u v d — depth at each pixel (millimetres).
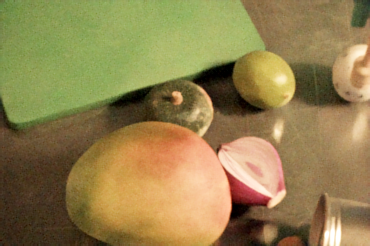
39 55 1064
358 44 1120
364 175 1023
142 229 881
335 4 1152
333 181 1017
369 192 1012
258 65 1018
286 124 1053
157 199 873
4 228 963
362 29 1133
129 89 1047
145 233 883
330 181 1017
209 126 1045
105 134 1031
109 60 1067
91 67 1060
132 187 875
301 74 1091
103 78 1053
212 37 1093
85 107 1038
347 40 1123
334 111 1066
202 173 887
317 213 957
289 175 1018
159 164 881
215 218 895
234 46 1088
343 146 1042
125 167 882
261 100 1024
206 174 889
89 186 889
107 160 891
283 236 978
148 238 886
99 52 1072
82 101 1035
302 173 1020
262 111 1060
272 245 971
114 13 1104
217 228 903
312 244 965
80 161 917
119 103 1054
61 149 1018
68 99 1035
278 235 978
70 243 959
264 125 1050
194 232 887
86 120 1039
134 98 1059
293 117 1058
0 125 1029
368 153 1039
